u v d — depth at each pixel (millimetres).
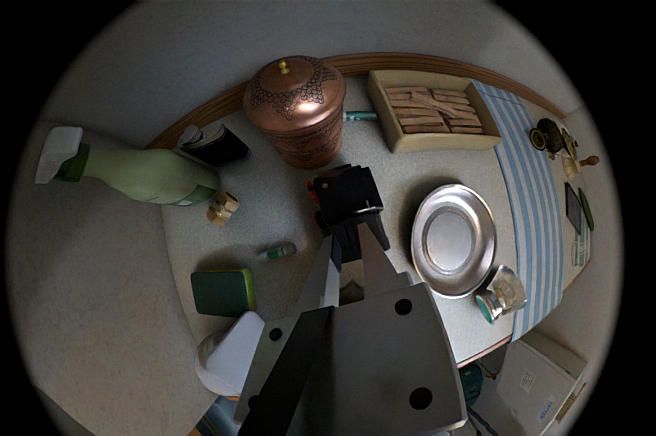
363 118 213
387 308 62
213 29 81
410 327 51
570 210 142
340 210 181
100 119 98
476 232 215
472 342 231
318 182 184
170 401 184
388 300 64
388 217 233
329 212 182
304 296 108
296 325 72
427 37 111
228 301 240
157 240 266
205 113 217
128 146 190
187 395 223
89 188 124
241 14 73
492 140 154
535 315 195
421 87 178
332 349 59
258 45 132
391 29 113
